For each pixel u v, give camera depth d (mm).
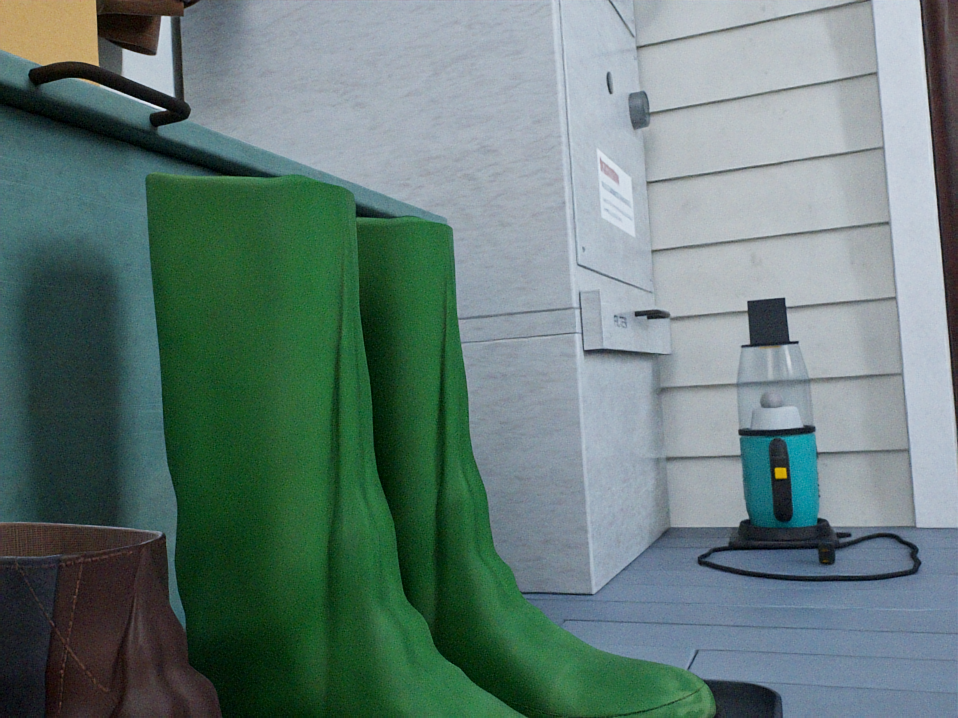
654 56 1522
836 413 1404
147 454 635
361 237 630
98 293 605
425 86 1128
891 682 691
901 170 1350
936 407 1328
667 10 1511
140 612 357
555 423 1058
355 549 490
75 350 583
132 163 643
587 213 1120
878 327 1384
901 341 1347
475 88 1102
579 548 1045
